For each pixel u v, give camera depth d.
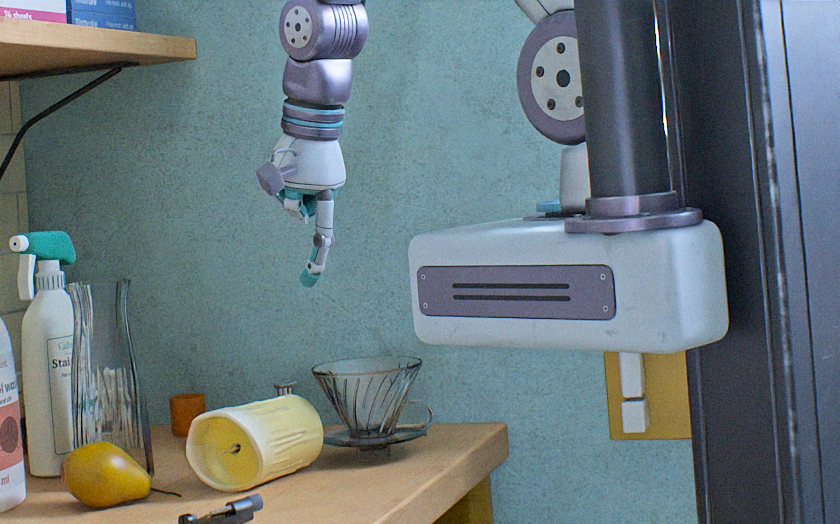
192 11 1.767
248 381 1.726
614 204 0.900
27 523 1.285
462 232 1.012
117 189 1.803
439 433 1.567
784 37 0.929
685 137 0.953
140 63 1.751
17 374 1.792
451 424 1.614
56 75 1.830
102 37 1.552
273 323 1.715
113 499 1.315
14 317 1.799
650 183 0.900
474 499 1.592
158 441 1.654
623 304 0.894
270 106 1.723
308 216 1.375
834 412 0.929
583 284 0.916
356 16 1.339
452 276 1.002
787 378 0.898
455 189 1.631
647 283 0.880
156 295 1.778
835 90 0.968
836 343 0.938
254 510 1.240
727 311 0.909
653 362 1.521
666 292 0.873
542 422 1.585
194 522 1.195
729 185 0.928
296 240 1.706
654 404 1.519
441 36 1.642
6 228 1.803
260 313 1.722
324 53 1.326
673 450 1.527
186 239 1.763
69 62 1.655
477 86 1.624
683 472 1.523
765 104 0.908
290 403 1.414
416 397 1.643
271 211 1.720
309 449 1.404
